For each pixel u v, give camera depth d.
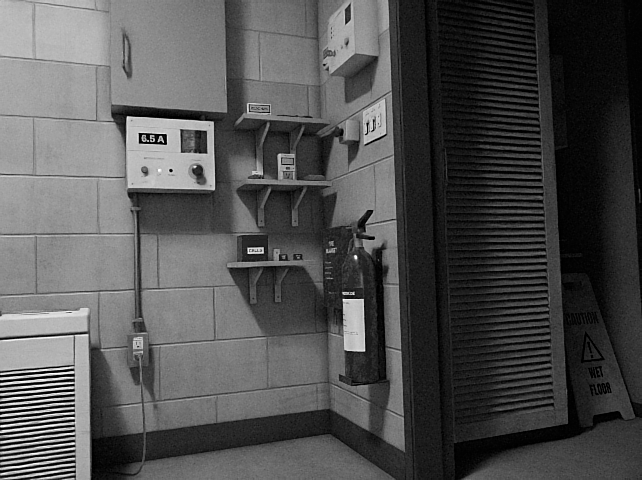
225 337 2.153
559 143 2.633
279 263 2.070
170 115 2.090
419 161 1.733
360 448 2.013
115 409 1.998
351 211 2.075
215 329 2.141
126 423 2.008
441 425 1.722
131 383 2.022
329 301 2.151
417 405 1.683
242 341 2.176
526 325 2.063
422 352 1.699
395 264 1.772
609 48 2.492
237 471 1.888
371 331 1.787
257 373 2.190
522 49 2.187
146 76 1.979
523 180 2.106
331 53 1.977
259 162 2.229
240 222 2.199
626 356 2.428
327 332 2.305
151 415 2.040
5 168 1.915
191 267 2.122
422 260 1.717
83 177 2.002
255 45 2.262
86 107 2.019
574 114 2.679
